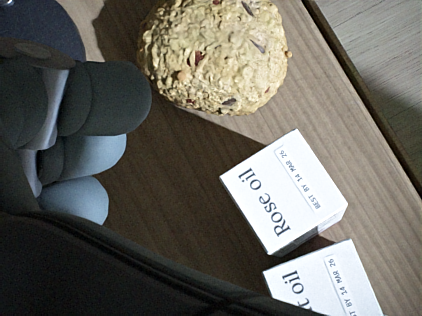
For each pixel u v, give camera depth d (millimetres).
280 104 355
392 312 332
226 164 354
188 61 336
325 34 675
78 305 52
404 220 337
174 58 337
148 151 360
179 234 352
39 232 58
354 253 256
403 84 1268
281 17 352
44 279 54
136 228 355
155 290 54
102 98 126
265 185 264
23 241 56
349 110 349
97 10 376
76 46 366
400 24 1285
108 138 155
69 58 125
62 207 166
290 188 262
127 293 53
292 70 357
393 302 332
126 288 54
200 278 58
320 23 670
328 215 259
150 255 60
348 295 253
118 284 54
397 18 1288
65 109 123
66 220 61
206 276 59
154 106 364
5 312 52
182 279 57
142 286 54
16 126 108
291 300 256
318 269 256
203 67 335
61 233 58
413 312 330
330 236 341
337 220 322
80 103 124
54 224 59
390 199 340
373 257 337
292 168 263
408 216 337
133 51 370
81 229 60
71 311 52
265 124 354
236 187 265
